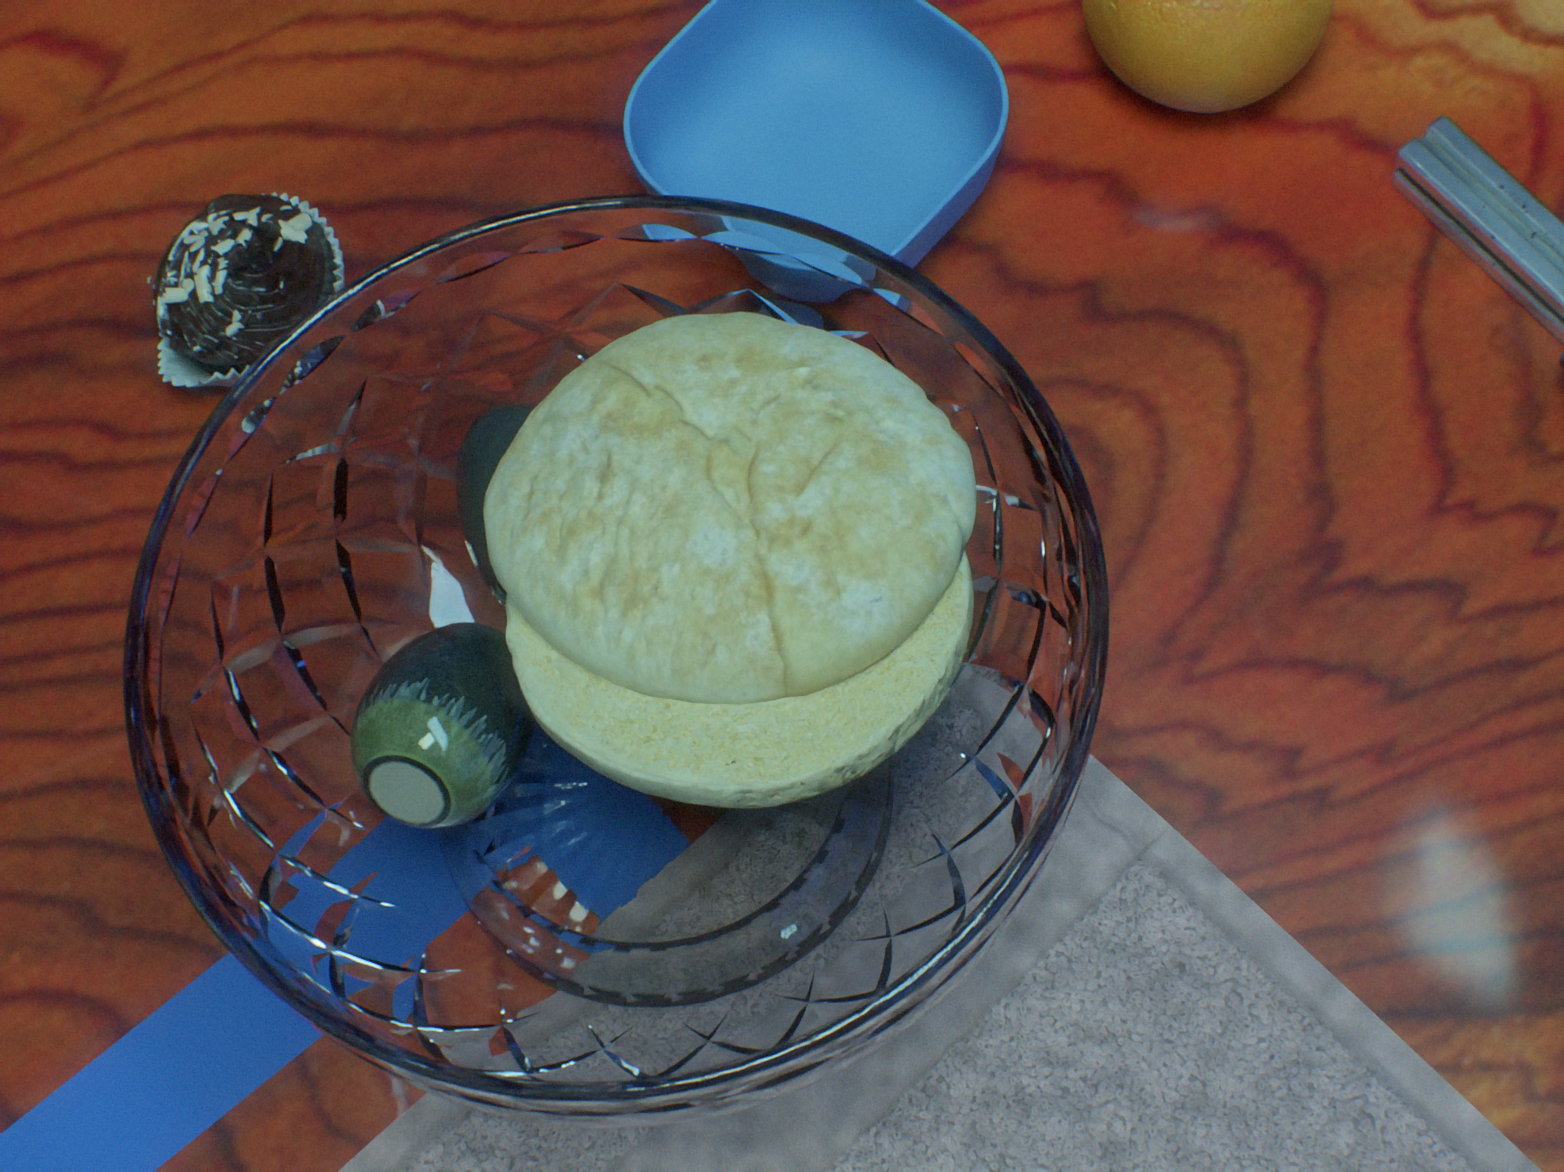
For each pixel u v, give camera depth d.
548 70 1.033
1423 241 0.991
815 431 0.843
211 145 1.029
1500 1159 0.876
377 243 1.012
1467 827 0.917
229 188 1.023
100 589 0.971
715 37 0.997
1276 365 0.977
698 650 0.821
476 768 0.857
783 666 0.823
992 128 0.986
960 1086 0.893
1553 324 0.970
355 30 1.043
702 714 0.829
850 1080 0.895
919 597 0.831
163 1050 0.914
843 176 1.005
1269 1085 0.888
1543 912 0.906
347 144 1.026
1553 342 0.975
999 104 0.971
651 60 0.979
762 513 0.830
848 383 0.858
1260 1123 0.884
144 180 1.026
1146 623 0.947
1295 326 0.982
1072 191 1.004
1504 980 0.900
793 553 0.825
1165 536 0.958
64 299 1.011
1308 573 0.950
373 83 1.035
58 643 0.965
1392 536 0.953
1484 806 0.920
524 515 0.848
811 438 0.842
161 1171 0.901
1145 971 0.902
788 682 0.824
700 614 0.821
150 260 1.014
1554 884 0.909
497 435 0.890
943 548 0.836
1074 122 1.014
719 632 0.821
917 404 0.857
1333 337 0.980
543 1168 0.891
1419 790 0.923
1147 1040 0.895
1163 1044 0.894
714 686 0.824
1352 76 1.015
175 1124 0.905
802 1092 0.894
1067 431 0.973
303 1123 0.904
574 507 0.841
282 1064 0.910
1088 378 0.979
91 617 0.968
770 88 1.016
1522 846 0.914
